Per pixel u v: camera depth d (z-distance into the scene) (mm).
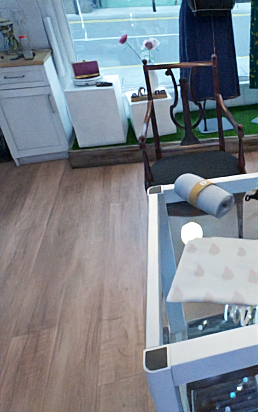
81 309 1700
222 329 1165
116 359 1486
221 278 655
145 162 1787
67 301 1740
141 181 2684
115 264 1951
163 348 541
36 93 2656
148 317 588
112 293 1781
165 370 515
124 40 2757
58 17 2846
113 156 2863
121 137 2873
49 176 2751
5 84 2565
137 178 2722
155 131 2072
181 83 2029
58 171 2816
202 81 2814
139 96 2853
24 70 2560
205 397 982
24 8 2721
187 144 2153
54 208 2395
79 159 2819
